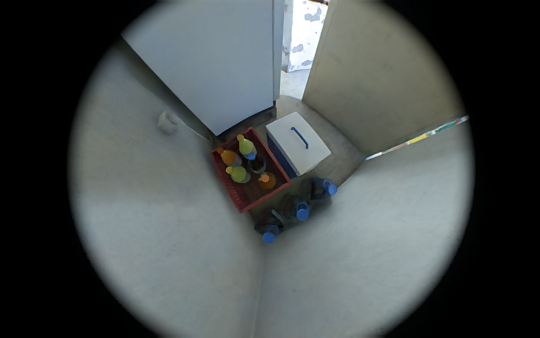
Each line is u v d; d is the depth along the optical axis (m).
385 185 0.313
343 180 0.751
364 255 0.156
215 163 0.533
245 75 0.390
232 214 0.476
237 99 0.511
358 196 0.426
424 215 0.089
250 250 0.384
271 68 0.412
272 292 0.192
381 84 0.292
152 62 0.115
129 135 0.119
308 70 1.094
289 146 0.501
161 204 0.158
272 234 0.388
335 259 0.209
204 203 0.327
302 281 0.194
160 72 0.160
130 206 0.086
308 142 0.504
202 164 0.473
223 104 0.487
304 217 0.397
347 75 0.410
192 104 0.366
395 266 0.075
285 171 0.756
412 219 0.115
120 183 0.080
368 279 0.095
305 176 0.767
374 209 0.268
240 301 0.138
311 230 0.454
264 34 0.223
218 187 0.514
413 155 0.254
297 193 0.742
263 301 0.165
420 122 0.219
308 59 0.929
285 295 0.166
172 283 0.072
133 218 0.082
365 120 0.552
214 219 0.324
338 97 0.596
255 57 0.317
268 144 0.750
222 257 0.226
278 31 0.223
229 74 0.343
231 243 0.313
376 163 0.550
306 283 0.181
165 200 0.175
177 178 0.256
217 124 0.596
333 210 0.491
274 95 0.636
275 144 0.574
